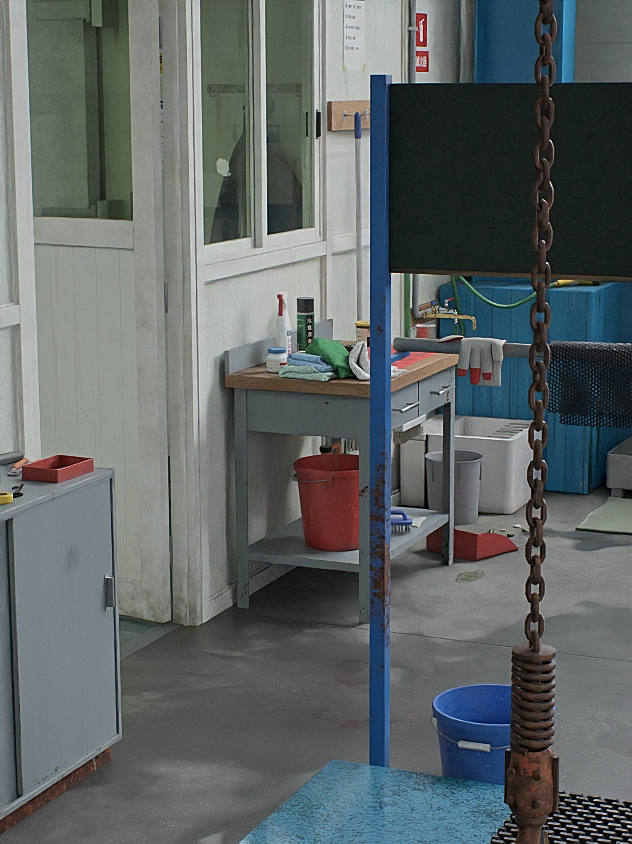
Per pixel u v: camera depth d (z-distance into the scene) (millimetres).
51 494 4392
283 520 6646
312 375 5910
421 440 7625
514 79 7939
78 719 4600
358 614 6131
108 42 7928
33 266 4922
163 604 5992
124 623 6042
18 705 4336
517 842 1972
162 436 5896
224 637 5884
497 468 7506
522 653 1933
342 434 5952
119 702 4783
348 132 6959
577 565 6738
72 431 6107
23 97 4818
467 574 6619
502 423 7940
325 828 3931
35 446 4996
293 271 6572
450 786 4162
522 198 4010
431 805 4053
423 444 7621
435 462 7321
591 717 5127
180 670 5555
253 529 6408
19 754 4360
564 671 5528
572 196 3964
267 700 5281
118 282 5891
